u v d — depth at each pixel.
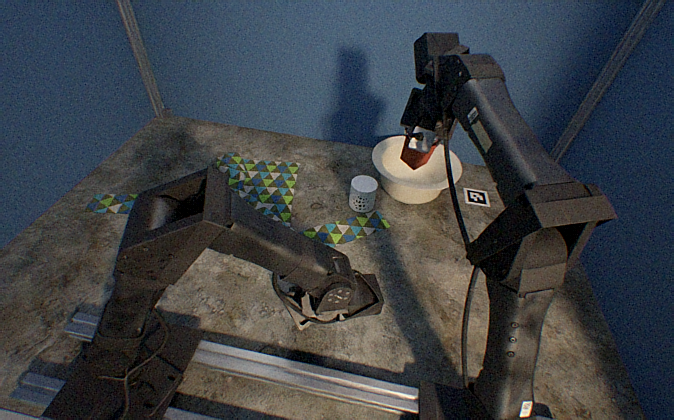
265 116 1.218
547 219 0.316
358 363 0.675
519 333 0.399
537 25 0.873
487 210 1.024
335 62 1.037
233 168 1.038
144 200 0.375
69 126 0.932
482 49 0.936
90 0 0.926
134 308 0.428
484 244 0.392
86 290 0.750
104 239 0.853
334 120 1.176
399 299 0.785
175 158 1.105
